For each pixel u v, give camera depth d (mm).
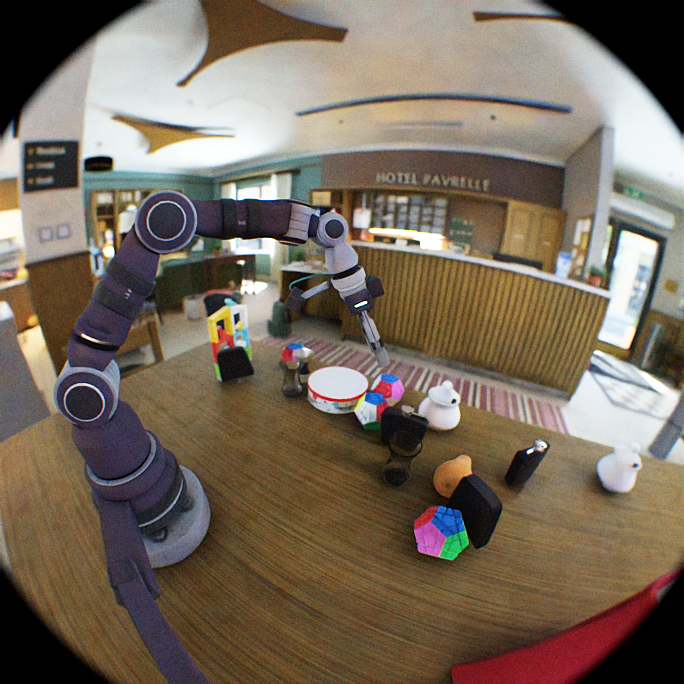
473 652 174
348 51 1414
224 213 224
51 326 1025
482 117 2211
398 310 2509
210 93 1950
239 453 469
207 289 3976
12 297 2302
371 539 333
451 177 3590
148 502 234
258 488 402
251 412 585
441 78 1643
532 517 343
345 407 603
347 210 4399
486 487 308
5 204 1937
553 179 2818
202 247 6180
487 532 279
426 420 467
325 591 259
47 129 610
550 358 1943
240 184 5538
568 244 2609
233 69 1577
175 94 1796
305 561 296
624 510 304
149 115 2093
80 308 1180
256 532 328
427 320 2419
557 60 886
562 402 1982
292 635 203
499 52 1063
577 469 427
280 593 250
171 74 1420
